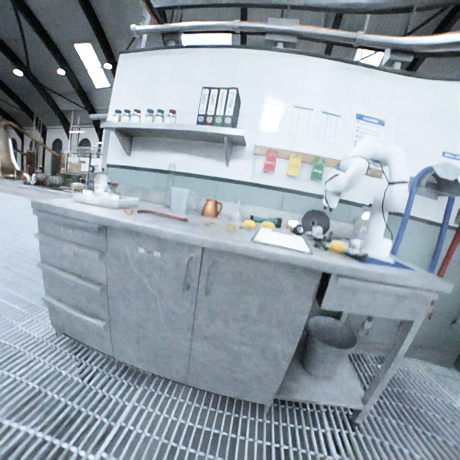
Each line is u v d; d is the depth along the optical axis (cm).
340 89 99.8
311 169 112.2
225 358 73.9
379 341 124.0
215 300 69.4
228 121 99.3
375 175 104.5
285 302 65.2
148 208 104.2
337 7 98.1
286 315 66.0
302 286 63.1
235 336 71.0
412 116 94.4
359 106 99.8
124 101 122.8
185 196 125.7
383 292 58.7
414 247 108.5
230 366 74.4
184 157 123.5
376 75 93.7
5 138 1033.5
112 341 83.8
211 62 108.9
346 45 102.9
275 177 116.7
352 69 95.7
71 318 86.7
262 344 69.8
